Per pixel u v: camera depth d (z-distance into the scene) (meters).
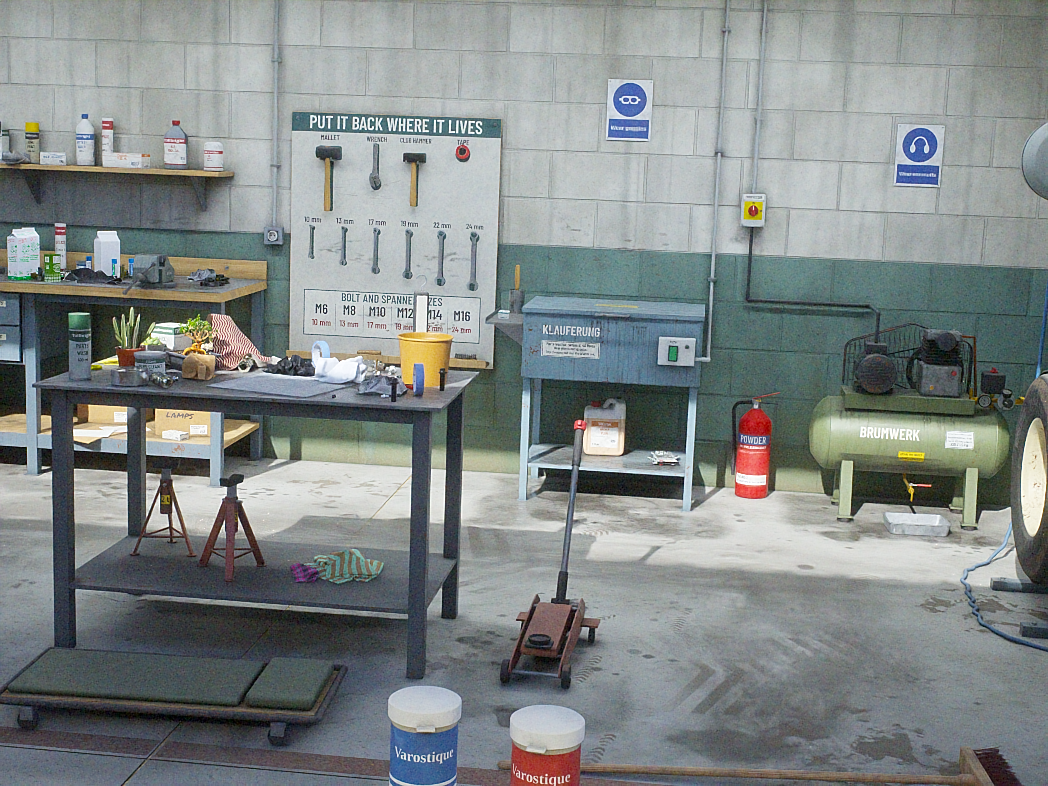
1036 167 5.793
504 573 5.579
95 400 4.442
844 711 4.315
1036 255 6.809
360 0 7.019
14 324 6.755
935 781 3.761
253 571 4.747
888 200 6.853
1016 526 5.443
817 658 4.764
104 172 7.303
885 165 6.834
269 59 7.113
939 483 7.026
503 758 3.893
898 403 6.516
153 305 6.687
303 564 4.769
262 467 7.214
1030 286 6.836
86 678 4.077
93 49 7.214
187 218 7.286
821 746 4.052
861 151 6.834
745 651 4.805
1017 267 6.831
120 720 4.049
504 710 4.221
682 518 6.513
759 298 6.997
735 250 6.976
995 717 4.313
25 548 5.670
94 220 7.348
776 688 4.481
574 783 1.135
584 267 7.078
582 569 5.671
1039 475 5.444
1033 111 6.713
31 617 4.873
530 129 7.009
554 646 4.456
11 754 3.803
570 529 4.944
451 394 4.503
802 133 6.855
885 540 6.275
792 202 6.909
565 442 7.222
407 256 7.114
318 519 6.268
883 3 6.722
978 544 6.263
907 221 6.858
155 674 4.127
